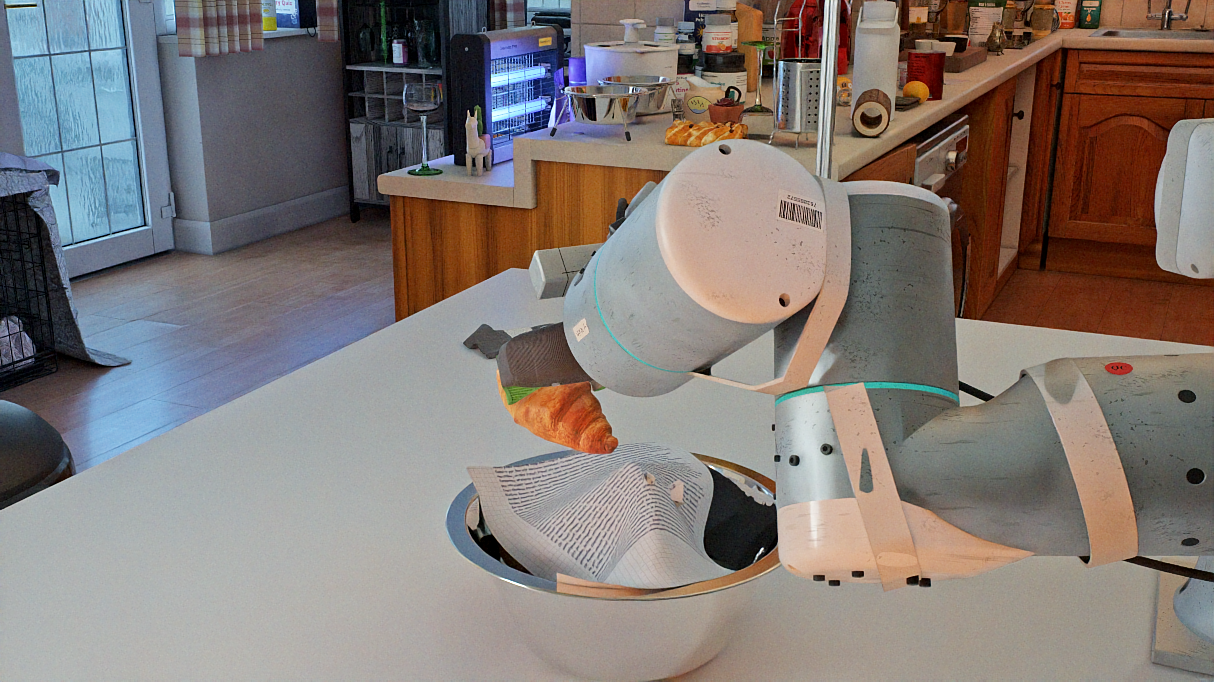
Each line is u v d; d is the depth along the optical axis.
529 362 0.873
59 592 1.213
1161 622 1.143
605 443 0.992
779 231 0.671
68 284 3.968
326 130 6.109
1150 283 5.129
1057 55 5.006
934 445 0.675
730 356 1.888
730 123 2.508
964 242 3.351
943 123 3.257
